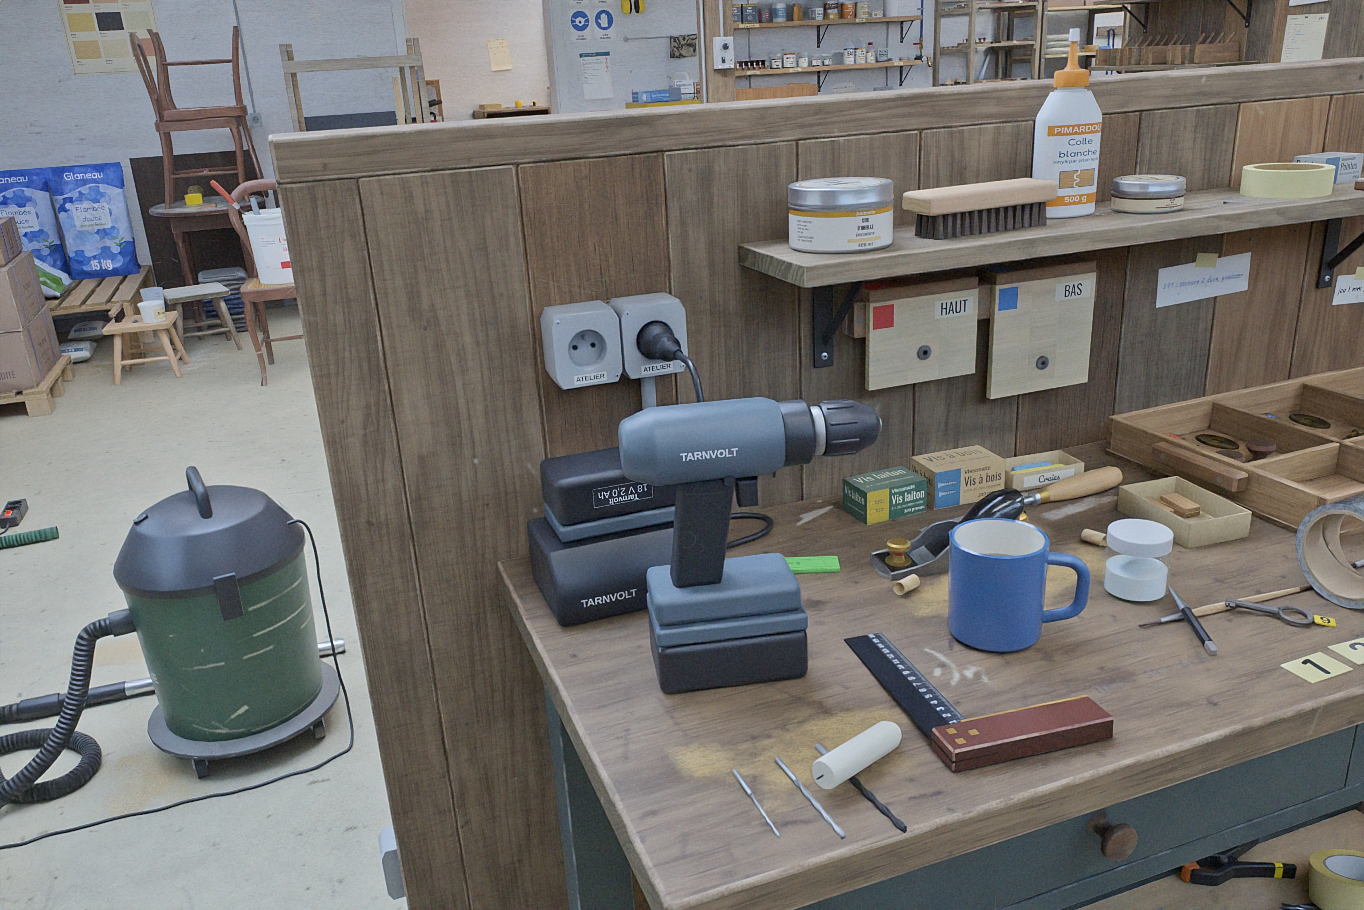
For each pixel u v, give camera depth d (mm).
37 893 1940
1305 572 979
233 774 2243
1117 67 5500
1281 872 1536
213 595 2103
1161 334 1390
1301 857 1579
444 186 1023
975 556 885
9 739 2352
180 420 4664
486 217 1046
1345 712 835
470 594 1166
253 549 2144
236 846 2030
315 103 6658
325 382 1042
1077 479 1200
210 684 2169
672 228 1115
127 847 2045
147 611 2119
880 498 1167
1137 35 5693
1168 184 1165
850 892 768
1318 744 907
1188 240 1357
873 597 1017
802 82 7712
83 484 3964
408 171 1008
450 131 1010
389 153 997
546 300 1093
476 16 10338
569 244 1083
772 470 837
